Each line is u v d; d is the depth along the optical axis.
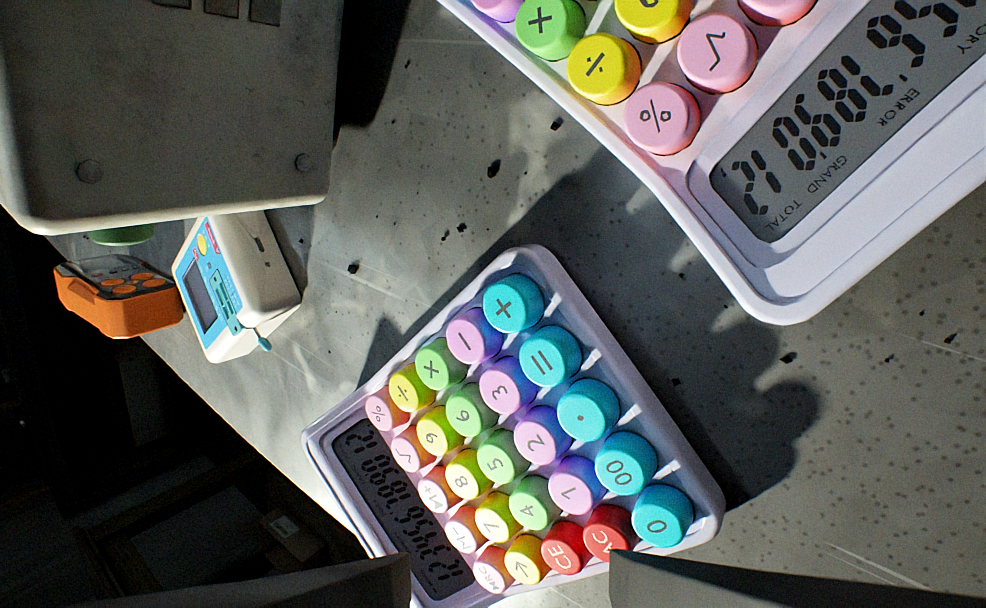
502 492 0.181
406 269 0.196
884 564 0.116
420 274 0.192
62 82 0.104
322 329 0.239
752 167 0.104
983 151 0.069
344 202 0.209
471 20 0.140
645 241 0.139
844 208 0.085
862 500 0.117
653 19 0.104
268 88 0.152
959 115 0.071
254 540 2.066
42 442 1.746
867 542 0.118
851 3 0.088
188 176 0.139
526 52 0.133
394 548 0.203
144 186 0.129
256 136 0.154
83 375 2.399
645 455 0.134
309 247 0.231
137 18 0.113
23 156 0.103
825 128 0.091
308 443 0.215
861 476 0.116
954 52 0.074
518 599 0.203
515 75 0.150
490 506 0.169
